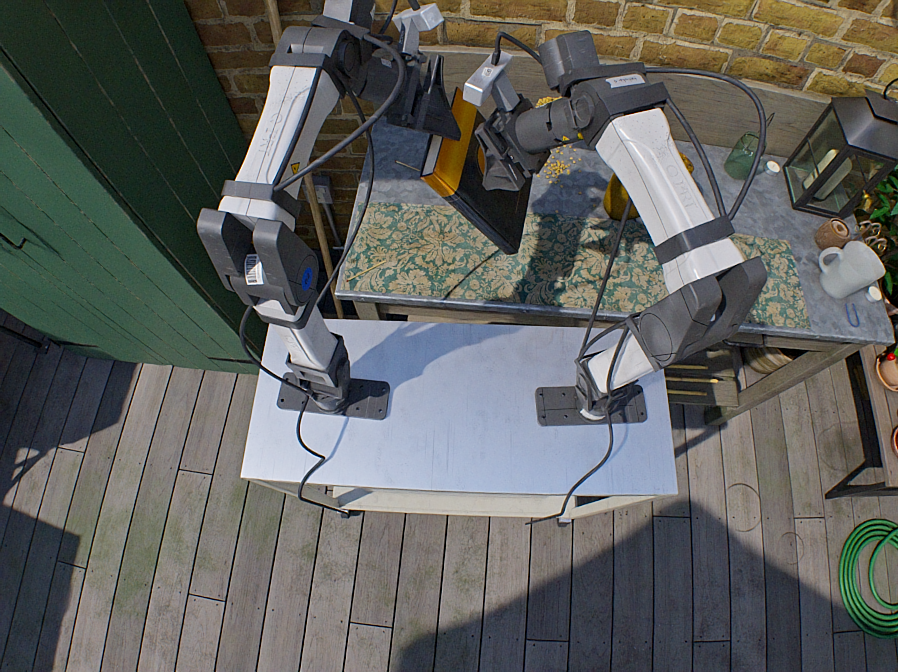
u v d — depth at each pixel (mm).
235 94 1213
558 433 825
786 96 982
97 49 724
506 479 794
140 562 1543
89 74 718
